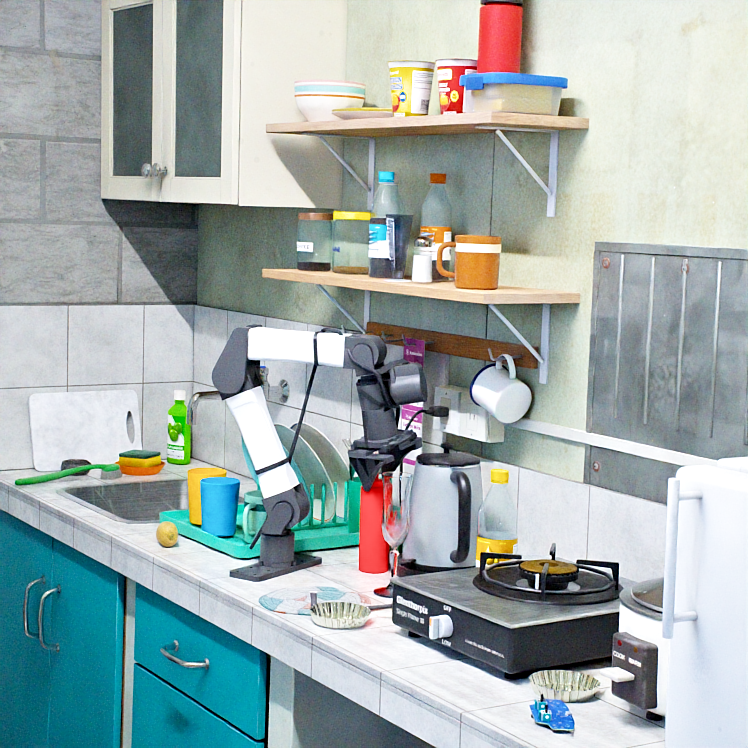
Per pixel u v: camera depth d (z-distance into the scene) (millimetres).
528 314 2855
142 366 3961
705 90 2463
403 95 2895
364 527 2853
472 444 3015
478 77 2632
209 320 3948
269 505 2821
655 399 2567
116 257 3905
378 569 2855
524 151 2852
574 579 2415
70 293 3851
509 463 2908
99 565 3194
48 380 3833
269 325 3679
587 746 1990
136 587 3038
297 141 3326
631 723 2085
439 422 3029
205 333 3970
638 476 2607
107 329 3901
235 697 2690
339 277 3015
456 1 3020
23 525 3568
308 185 3351
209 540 3010
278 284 3658
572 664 2338
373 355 2751
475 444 3007
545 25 2793
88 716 3259
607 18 2653
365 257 3327
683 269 2498
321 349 2778
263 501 2823
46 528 3411
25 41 3729
